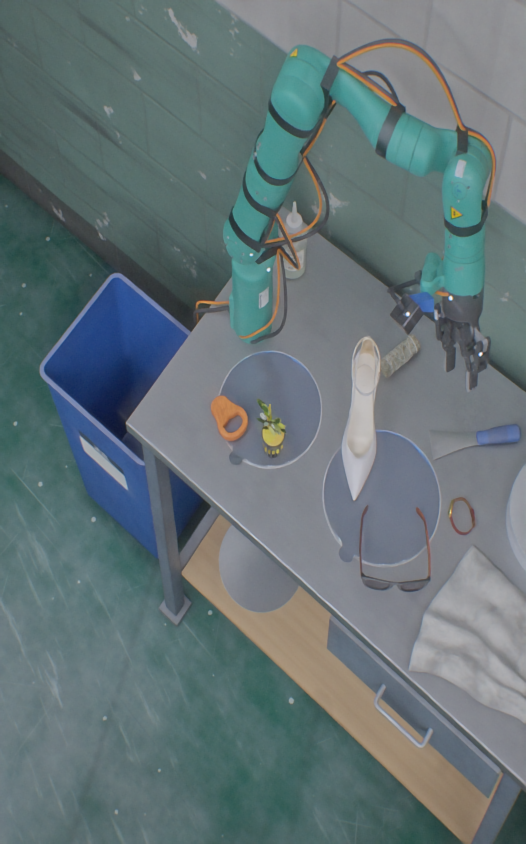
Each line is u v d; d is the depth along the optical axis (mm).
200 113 2838
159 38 2768
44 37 3142
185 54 2733
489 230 2367
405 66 2250
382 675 2385
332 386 2545
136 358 3247
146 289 3650
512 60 2061
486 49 2086
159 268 3498
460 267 1976
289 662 2987
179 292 3503
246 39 2540
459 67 2156
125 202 3392
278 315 2622
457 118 1918
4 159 3794
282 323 2487
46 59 3206
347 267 2676
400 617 2324
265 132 2033
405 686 2342
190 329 3605
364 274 2668
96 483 3235
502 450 2479
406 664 2284
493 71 2105
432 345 2588
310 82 1936
